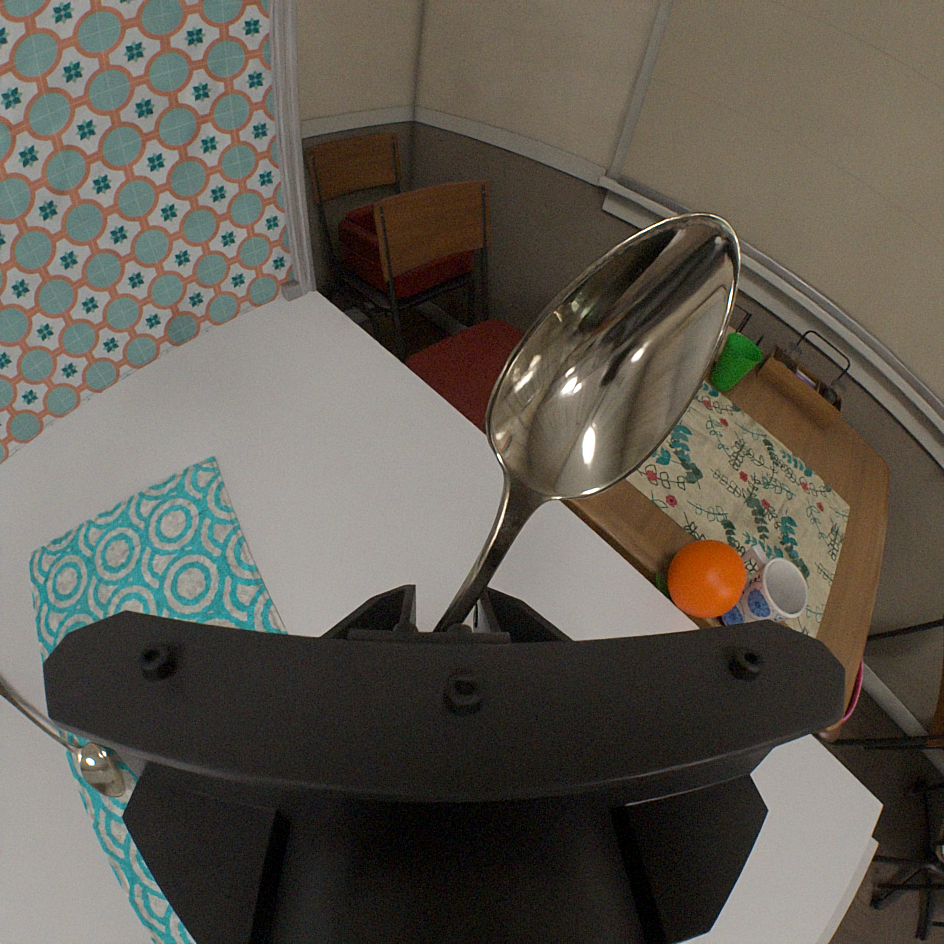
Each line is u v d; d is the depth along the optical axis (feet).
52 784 0.790
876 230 1.859
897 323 2.069
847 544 2.005
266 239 1.978
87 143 0.968
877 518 2.166
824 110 1.630
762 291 2.856
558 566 1.585
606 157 3.140
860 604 1.778
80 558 1.274
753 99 1.930
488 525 1.648
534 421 0.378
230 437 1.716
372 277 4.082
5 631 1.027
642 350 0.360
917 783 2.881
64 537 1.301
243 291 2.097
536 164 3.657
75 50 0.652
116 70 0.838
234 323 2.143
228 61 1.139
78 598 1.187
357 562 1.493
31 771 0.782
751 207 2.471
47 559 1.231
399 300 4.183
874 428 2.669
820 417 2.551
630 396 0.373
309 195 4.124
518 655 0.165
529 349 0.330
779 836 1.004
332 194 4.113
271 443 1.728
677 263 0.302
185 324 1.946
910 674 3.132
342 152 3.898
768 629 0.176
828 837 0.971
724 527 1.956
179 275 1.735
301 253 2.113
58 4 0.457
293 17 1.098
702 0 1.620
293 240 2.034
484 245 3.698
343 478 1.681
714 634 0.175
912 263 1.769
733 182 2.451
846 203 1.922
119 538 1.358
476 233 3.582
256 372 1.948
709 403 2.479
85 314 1.450
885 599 3.169
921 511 2.557
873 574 1.903
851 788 1.087
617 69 2.509
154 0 0.714
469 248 3.643
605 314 0.347
